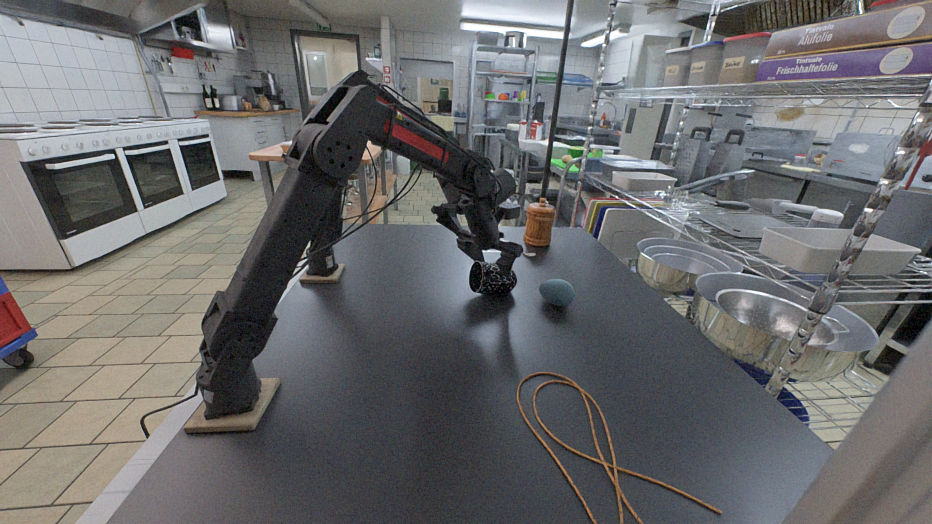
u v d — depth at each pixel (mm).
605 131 4955
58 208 2098
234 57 5041
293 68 5686
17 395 1357
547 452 434
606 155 2066
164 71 3664
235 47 4439
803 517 80
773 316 1067
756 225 947
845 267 610
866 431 68
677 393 539
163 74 3708
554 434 459
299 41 5710
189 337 1726
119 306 1928
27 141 1935
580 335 662
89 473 1105
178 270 2338
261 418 455
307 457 410
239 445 419
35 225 2075
